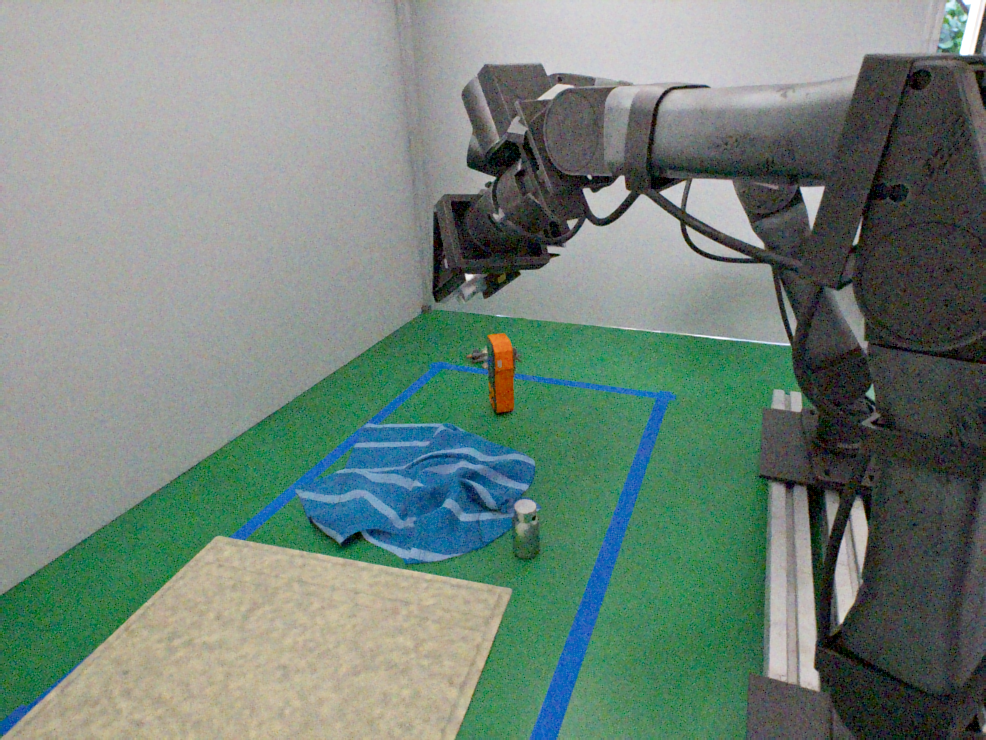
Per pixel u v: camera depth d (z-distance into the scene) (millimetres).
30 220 687
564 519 787
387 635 627
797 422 891
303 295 1119
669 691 560
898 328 284
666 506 802
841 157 280
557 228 727
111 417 805
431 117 1361
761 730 476
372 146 1258
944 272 263
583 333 1363
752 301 1253
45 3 675
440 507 776
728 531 753
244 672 594
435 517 759
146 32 785
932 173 257
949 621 323
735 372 1153
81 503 782
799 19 1044
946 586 317
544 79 509
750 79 1105
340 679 583
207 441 956
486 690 570
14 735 545
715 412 1020
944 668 327
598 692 563
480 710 552
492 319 1469
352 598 675
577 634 622
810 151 309
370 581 697
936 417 295
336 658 604
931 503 310
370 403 1101
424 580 695
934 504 309
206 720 550
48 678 602
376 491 823
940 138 252
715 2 1080
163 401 874
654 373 1164
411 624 639
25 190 679
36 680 601
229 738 534
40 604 692
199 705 564
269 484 886
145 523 816
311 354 1160
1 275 668
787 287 740
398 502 816
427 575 702
